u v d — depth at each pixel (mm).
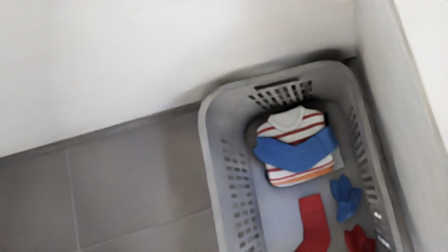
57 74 903
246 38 1004
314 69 1201
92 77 967
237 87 1184
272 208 1355
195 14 823
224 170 1194
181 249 1333
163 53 952
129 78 1033
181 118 1426
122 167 1391
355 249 1313
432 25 539
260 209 1354
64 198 1371
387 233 1150
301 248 1323
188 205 1363
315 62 1199
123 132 1417
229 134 1293
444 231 679
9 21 680
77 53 840
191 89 1243
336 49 1277
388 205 1109
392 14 584
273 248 1328
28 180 1385
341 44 1246
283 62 1250
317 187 1369
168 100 1279
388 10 603
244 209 1250
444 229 674
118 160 1397
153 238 1341
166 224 1350
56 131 1254
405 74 617
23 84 904
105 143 1410
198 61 1054
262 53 1129
